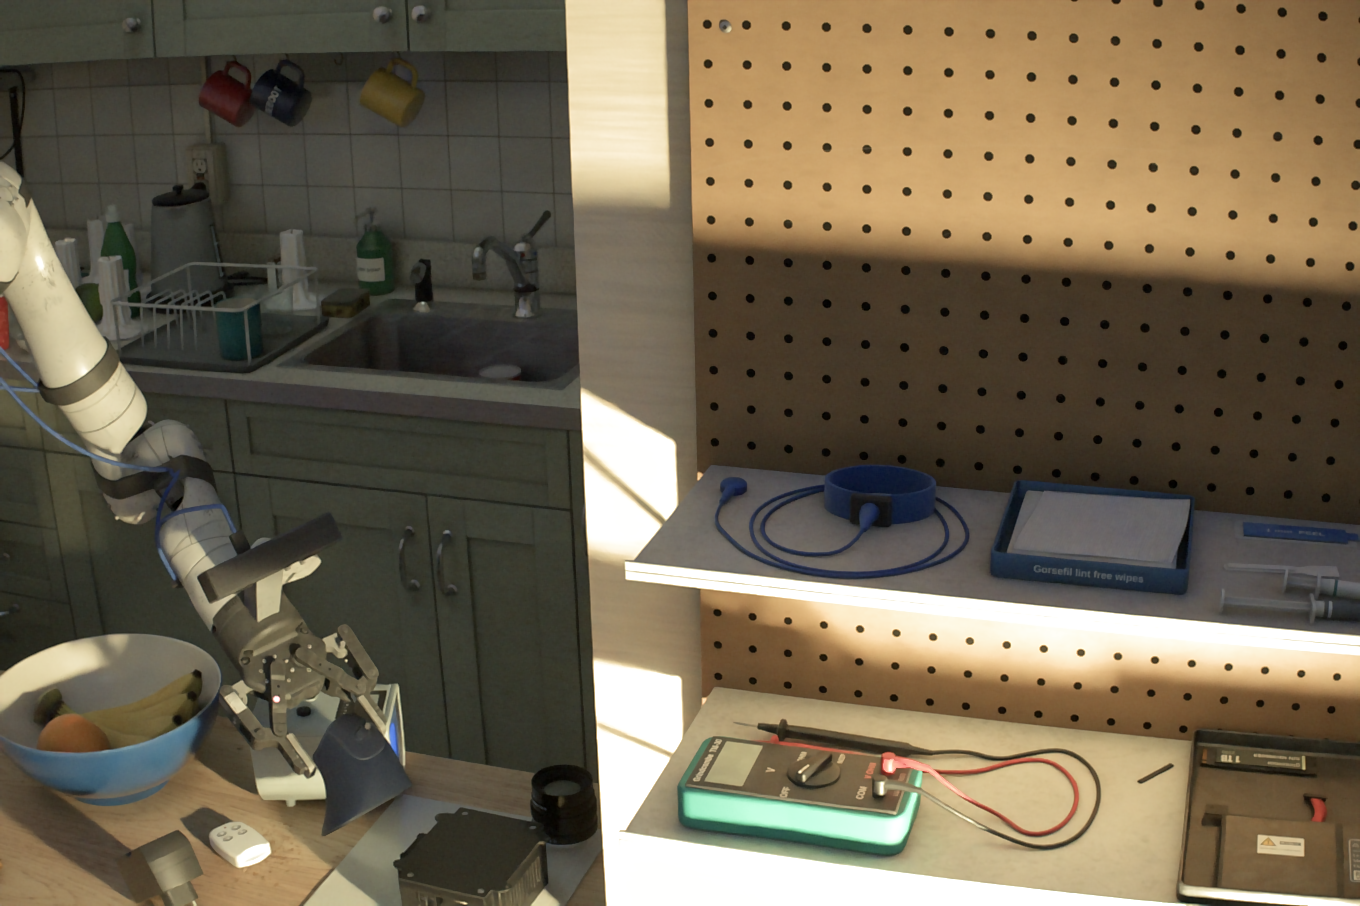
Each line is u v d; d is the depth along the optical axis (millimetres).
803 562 997
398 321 3156
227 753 1671
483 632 2885
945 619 1135
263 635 1429
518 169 3212
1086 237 1016
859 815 997
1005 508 1065
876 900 1259
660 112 1096
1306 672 1067
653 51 1082
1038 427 1068
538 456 2731
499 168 3223
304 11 2890
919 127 1025
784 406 1117
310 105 3143
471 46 2811
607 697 1267
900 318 1072
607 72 1097
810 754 1060
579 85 1106
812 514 1064
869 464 1113
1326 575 951
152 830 1533
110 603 3140
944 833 1021
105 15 3017
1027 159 1011
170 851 1377
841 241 1066
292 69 3283
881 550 1010
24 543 3152
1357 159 946
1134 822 1021
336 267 3385
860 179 1048
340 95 3271
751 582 970
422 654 2932
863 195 1051
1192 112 969
